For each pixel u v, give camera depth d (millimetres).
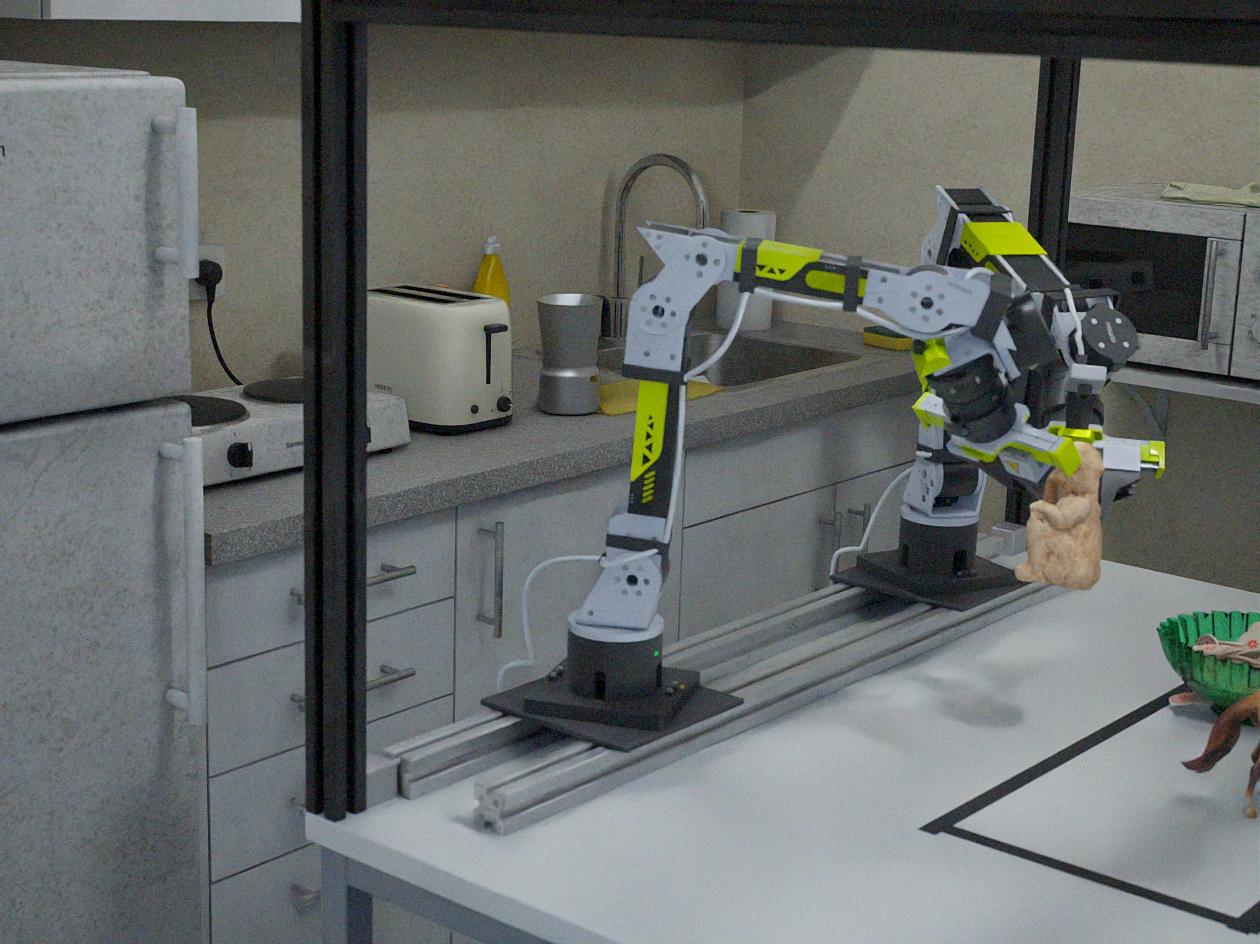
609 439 2962
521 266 3659
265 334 3213
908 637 2263
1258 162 3433
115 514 2263
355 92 1651
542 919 1630
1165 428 3615
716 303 4144
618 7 1441
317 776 1788
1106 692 2189
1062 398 2067
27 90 2082
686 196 4004
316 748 1781
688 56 3932
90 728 2288
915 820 1830
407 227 3418
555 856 1728
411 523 2707
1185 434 3597
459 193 3501
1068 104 2613
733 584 3332
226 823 2538
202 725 2479
